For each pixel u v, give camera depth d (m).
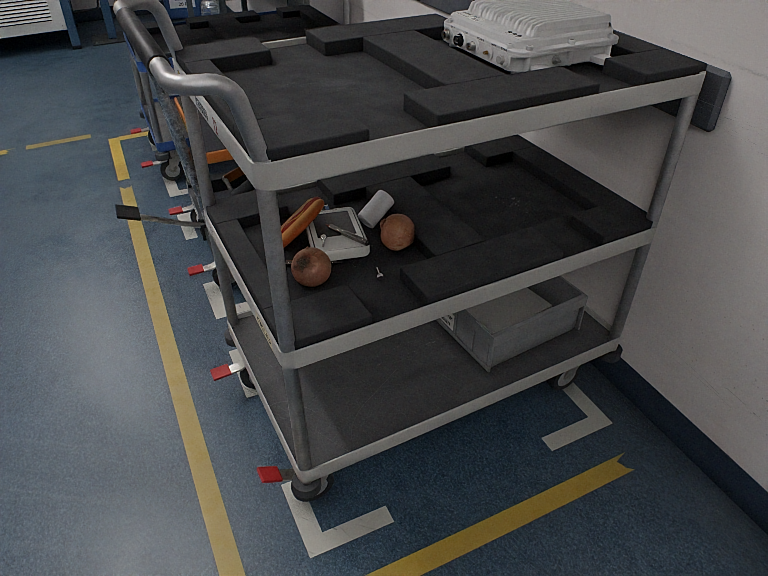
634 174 1.380
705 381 1.348
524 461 1.448
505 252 1.182
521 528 1.307
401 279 1.150
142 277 2.025
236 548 1.265
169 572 1.220
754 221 1.131
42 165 2.701
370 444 1.234
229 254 1.204
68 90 3.488
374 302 1.100
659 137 1.285
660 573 1.223
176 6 4.707
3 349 1.740
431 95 0.921
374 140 0.825
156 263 2.091
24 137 2.952
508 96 0.921
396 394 1.363
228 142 0.862
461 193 1.427
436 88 0.946
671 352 1.422
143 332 1.806
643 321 1.482
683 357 1.391
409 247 1.243
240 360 1.715
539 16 1.083
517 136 1.626
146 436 1.498
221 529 1.299
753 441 1.266
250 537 1.286
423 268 1.137
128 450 1.463
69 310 1.885
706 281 1.274
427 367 1.431
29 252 2.143
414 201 1.339
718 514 1.330
